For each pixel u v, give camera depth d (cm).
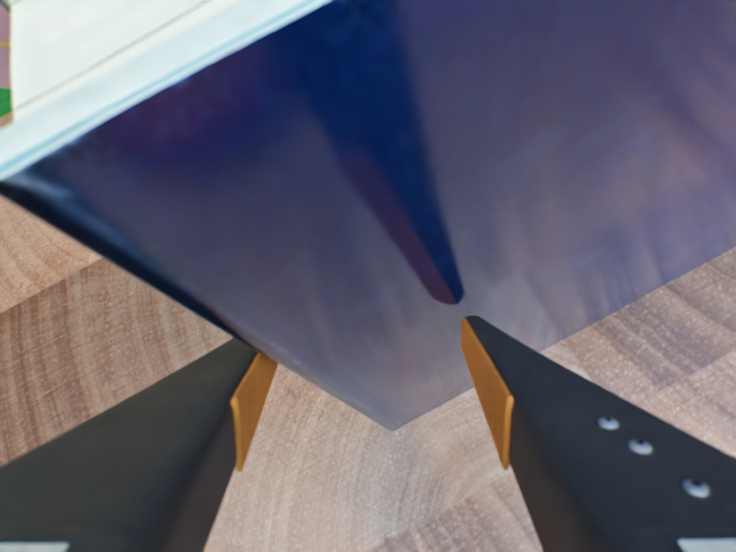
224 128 6.0
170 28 6.4
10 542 6.1
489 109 7.9
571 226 13.7
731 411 24.6
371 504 26.1
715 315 26.2
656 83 9.5
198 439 8.7
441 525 25.2
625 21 7.6
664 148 12.1
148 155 5.8
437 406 26.9
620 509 6.7
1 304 34.1
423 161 8.3
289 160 6.9
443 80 7.0
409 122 7.4
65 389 31.2
